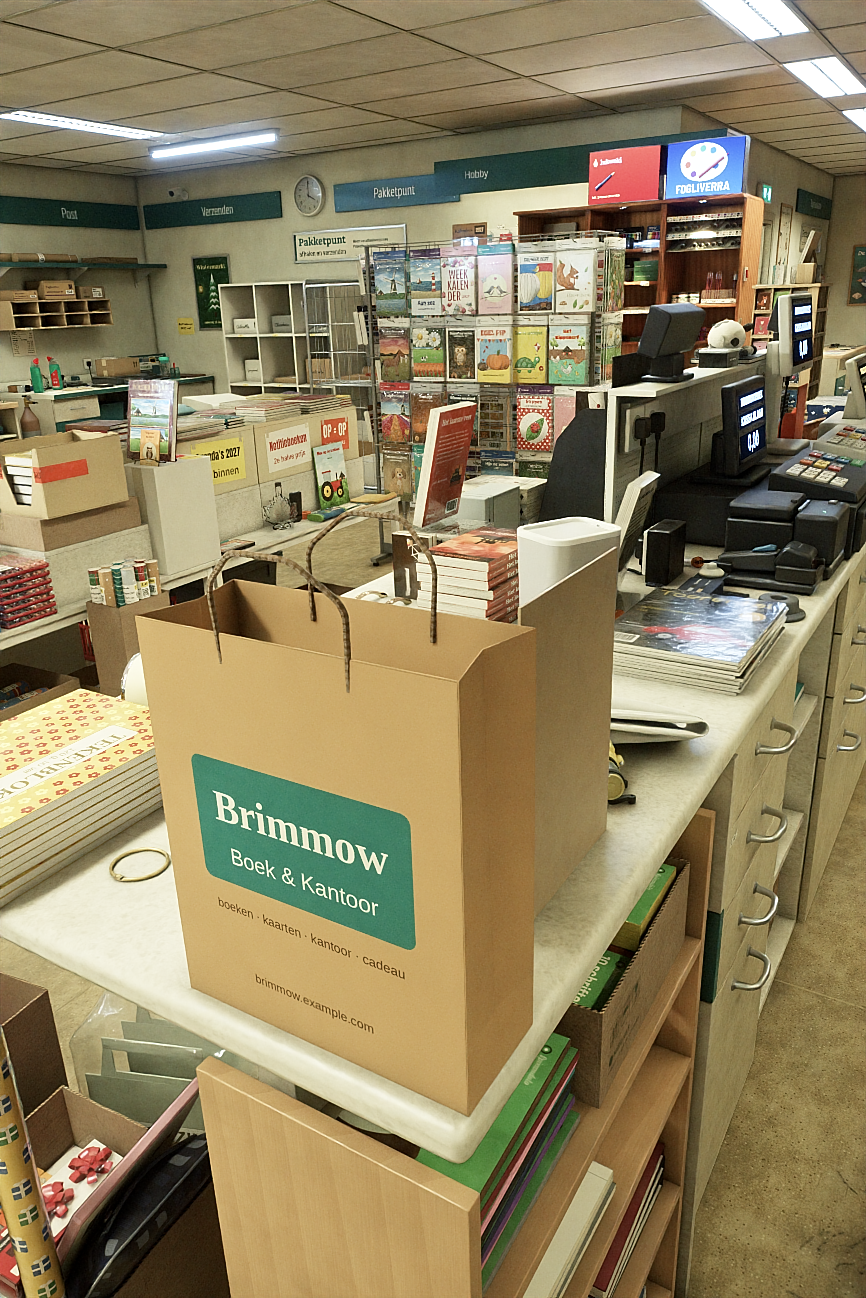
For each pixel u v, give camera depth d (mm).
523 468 5112
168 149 6862
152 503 3326
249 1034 717
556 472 1966
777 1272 1571
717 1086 1553
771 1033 2073
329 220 7631
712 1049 1456
